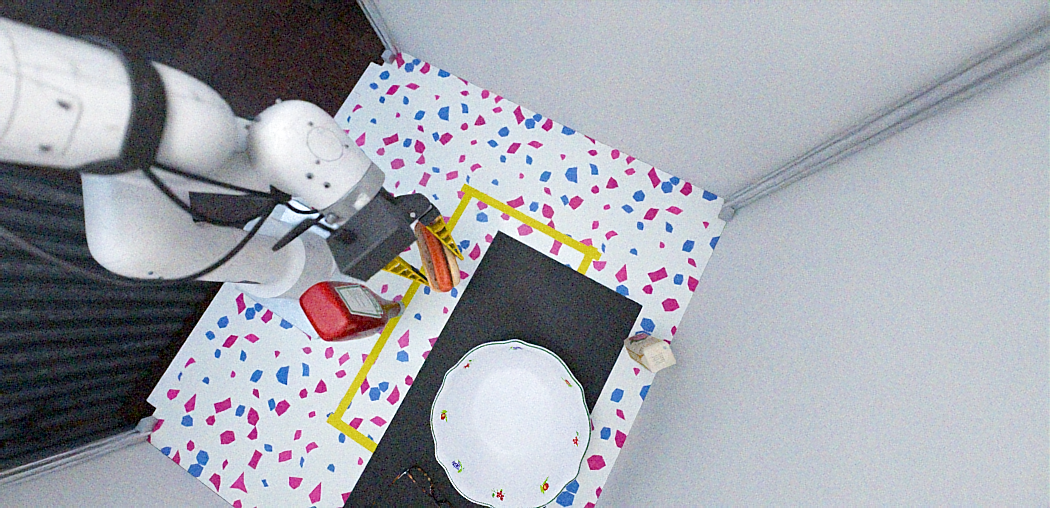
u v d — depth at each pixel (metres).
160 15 1.639
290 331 0.597
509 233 0.604
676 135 0.499
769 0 0.282
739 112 0.403
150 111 0.194
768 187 0.480
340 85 1.504
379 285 0.602
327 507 0.541
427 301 0.591
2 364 0.912
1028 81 0.224
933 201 0.244
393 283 0.601
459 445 0.510
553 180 0.617
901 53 0.271
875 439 0.204
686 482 0.345
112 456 0.526
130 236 0.328
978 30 0.236
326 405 0.570
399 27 0.608
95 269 0.982
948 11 0.235
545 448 0.519
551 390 0.536
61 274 0.917
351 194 0.311
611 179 0.610
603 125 0.569
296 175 0.282
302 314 0.584
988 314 0.183
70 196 0.849
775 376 0.303
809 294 0.314
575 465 0.469
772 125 0.397
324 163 0.288
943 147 0.259
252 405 0.578
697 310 0.519
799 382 0.276
